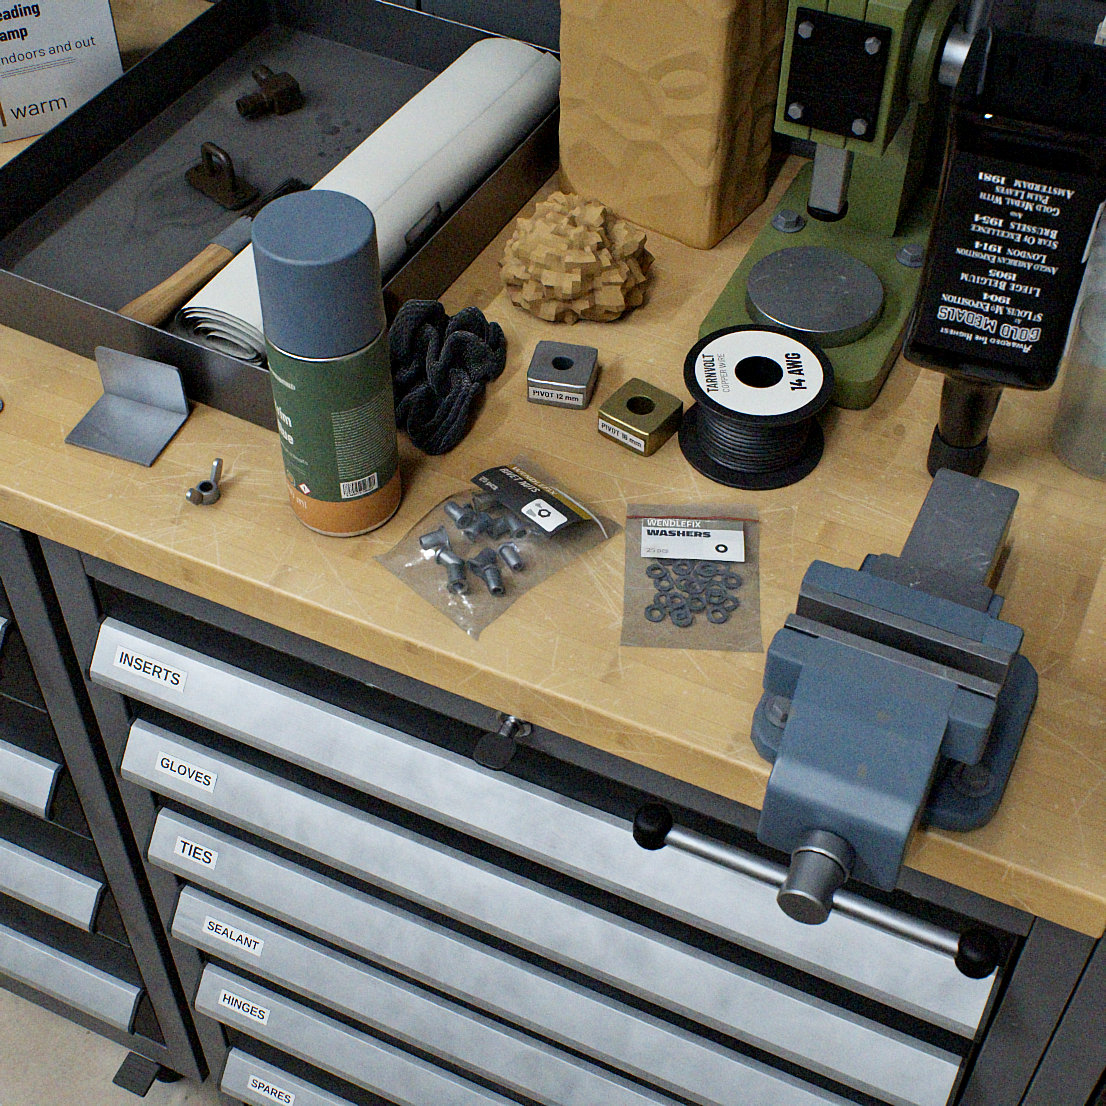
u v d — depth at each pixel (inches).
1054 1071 38.13
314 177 48.22
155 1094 68.94
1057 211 32.73
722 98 42.58
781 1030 40.66
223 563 38.28
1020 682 35.27
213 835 48.62
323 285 33.45
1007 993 36.85
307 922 47.76
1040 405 41.98
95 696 46.23
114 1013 60.72
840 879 30.23
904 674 29.72
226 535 38.87
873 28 35.86
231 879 48.46
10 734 50.53
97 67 49.12
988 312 34.91
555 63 48.88
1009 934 35.44
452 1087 53.17
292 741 41.28
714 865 38.05
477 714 38.51
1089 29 46.09
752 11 41.88
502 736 37.56
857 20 36.01
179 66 50.44
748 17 41.86
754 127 45.08
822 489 39.95
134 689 42.64
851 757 30.01
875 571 33.67
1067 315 34.51
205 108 50.60
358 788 40.98
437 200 44.88
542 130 46.79
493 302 44.63
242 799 45.00
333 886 47.49
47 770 50.32
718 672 36.19
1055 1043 37.34
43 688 47.30
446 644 36.69
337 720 40.84
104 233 46.40
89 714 47.93
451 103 47.01
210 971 55.74
